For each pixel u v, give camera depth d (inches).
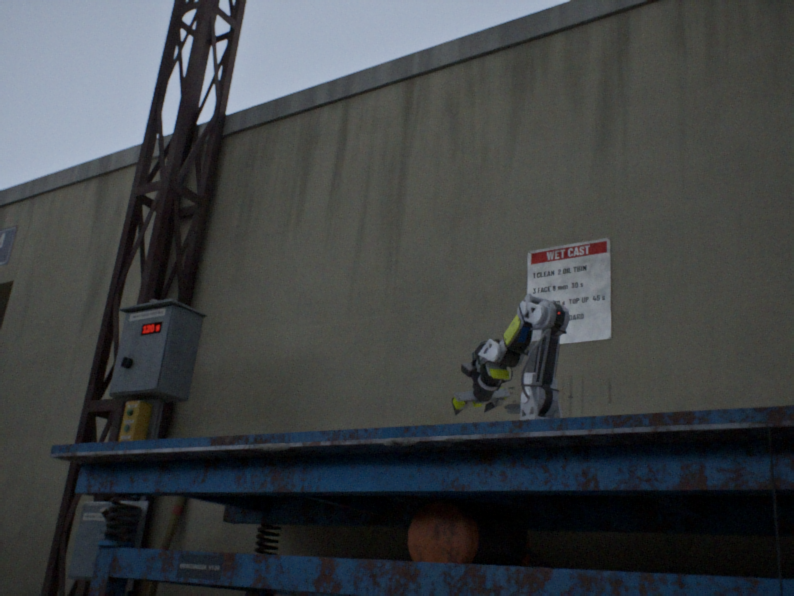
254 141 158.97
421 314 123.00
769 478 58.99
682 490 62.14
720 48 111.36
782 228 98.48
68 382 164.40
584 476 66.34
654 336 102.40
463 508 79.91
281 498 114.61
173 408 145.18
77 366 164.63
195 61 160.32
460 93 134.23
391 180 135.82
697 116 109.69
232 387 139.09
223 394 139.67
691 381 98.02
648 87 115.36
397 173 135.64
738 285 98.96
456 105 133.79
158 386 119.18
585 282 110.03
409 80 141.70
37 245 188.83
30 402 169.03
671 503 76.13
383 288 128.73
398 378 121.21
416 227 129.40
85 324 168.10
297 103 154.66
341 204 140.18
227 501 108.49
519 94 127.47
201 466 89.70
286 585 78.13
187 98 157.22
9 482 163.48
